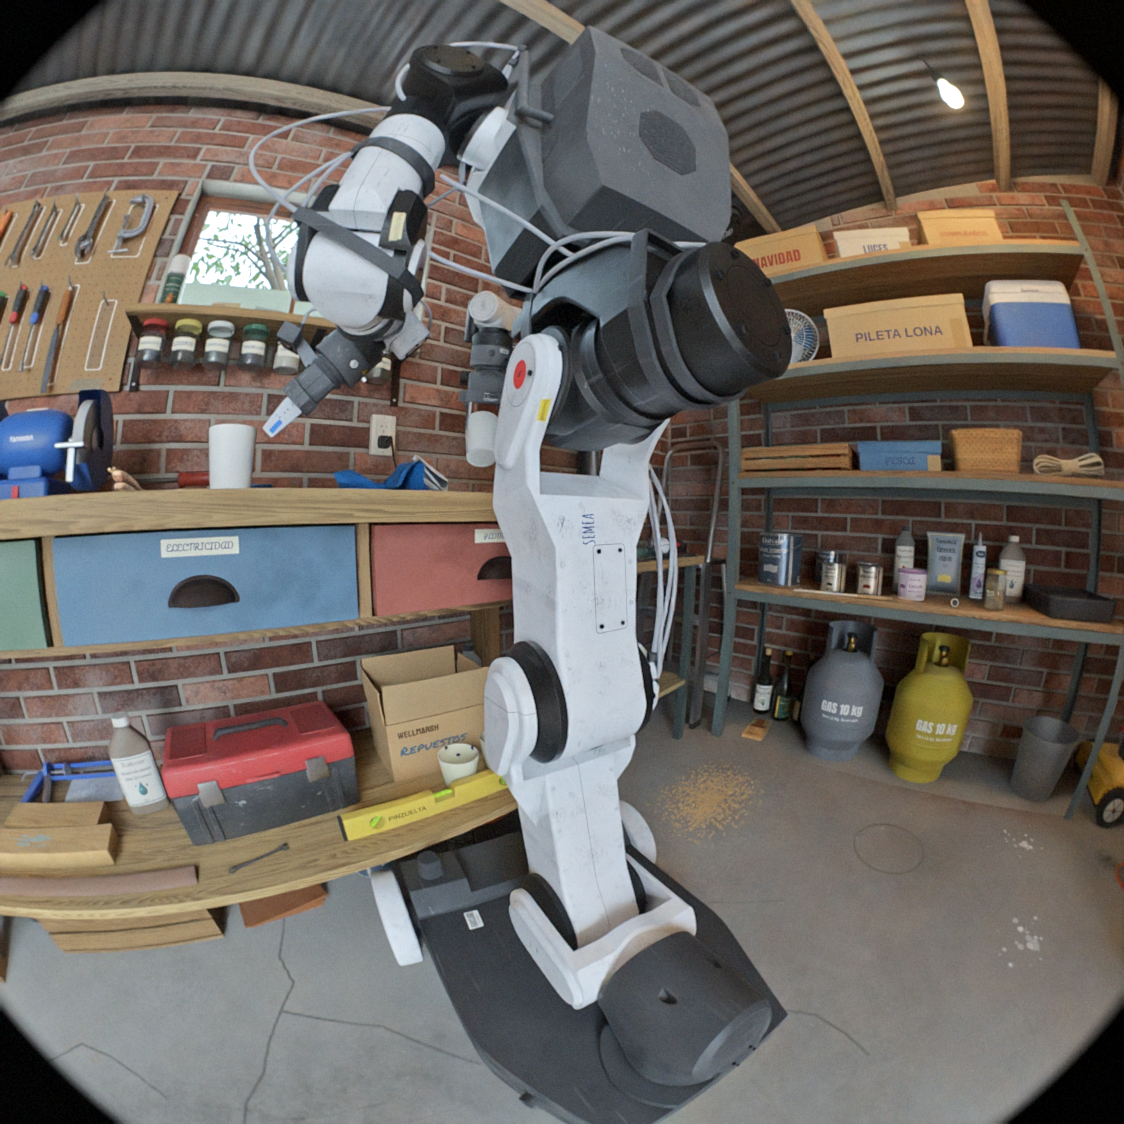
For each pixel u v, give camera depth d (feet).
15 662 1.279
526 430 1.270
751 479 4.452
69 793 1.292
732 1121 0.579
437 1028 1.266
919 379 3.403
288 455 3.025
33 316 1.026
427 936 1.571
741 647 5.939
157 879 1.110
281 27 0.999
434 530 2.113
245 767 1.832
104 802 1.355
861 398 4.350
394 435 3.615
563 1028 1.067
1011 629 2.355
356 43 1.549
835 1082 0.604
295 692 3.179
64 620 0.881
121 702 2.032
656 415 1.166
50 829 0.837
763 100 2.396
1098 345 1.622
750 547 5.801
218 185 2.022
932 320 2.755
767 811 3.281
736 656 6.015
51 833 0.818
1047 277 1.748
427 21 1.508
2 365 0.944
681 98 0.896
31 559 0.757
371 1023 1.198
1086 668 2.123
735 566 4.673
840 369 3.522
